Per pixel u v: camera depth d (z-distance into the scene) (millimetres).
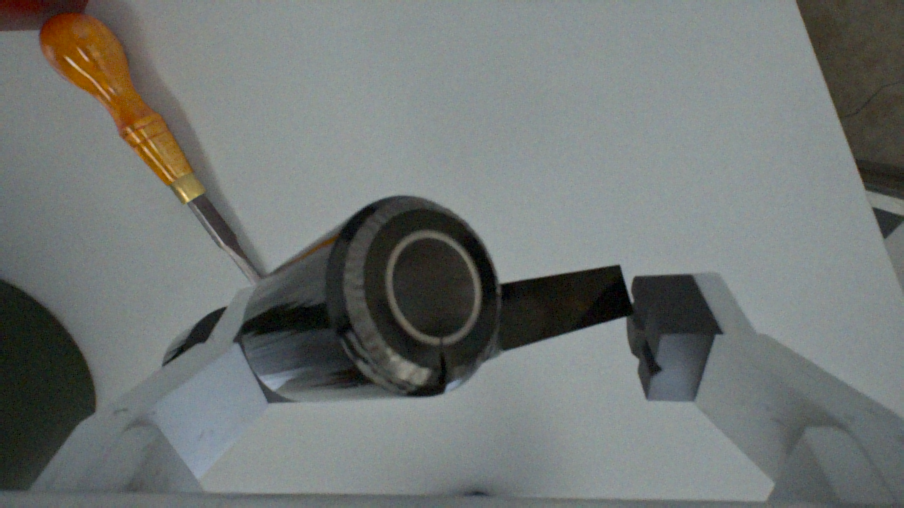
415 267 69
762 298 248
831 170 229
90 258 282
